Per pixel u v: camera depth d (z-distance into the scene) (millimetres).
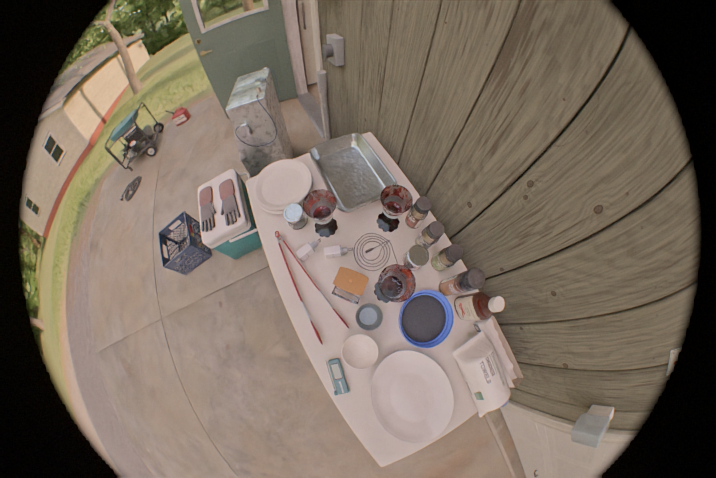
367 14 476
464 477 708
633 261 133
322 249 662
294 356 1150
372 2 413
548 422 341
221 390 990
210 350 1099
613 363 148
